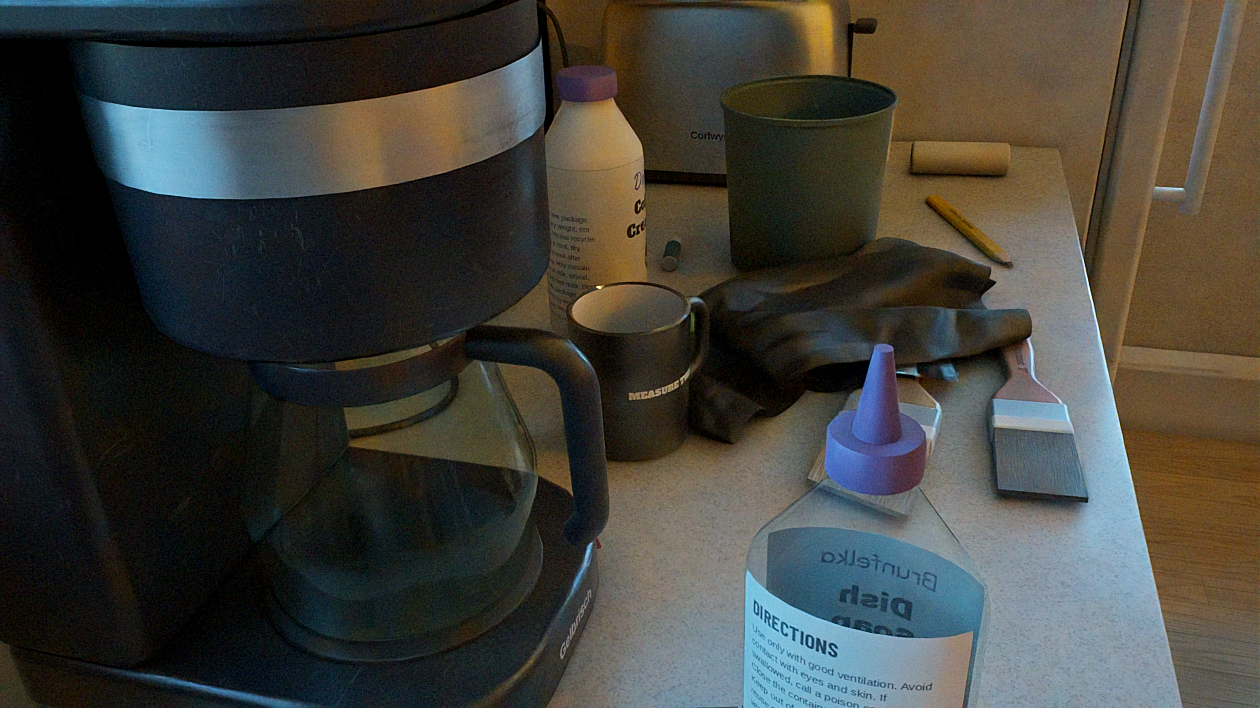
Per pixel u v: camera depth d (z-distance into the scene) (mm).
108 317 439
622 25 1108
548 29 1346
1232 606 1860
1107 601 564
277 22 321
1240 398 2265
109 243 435
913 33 1229
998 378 774
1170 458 2262
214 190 358
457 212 387
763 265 925
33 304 402
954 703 359
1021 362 765
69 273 416
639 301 717
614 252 767
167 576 491
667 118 1133
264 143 349
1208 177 2090
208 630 508
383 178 364
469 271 400
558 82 735
